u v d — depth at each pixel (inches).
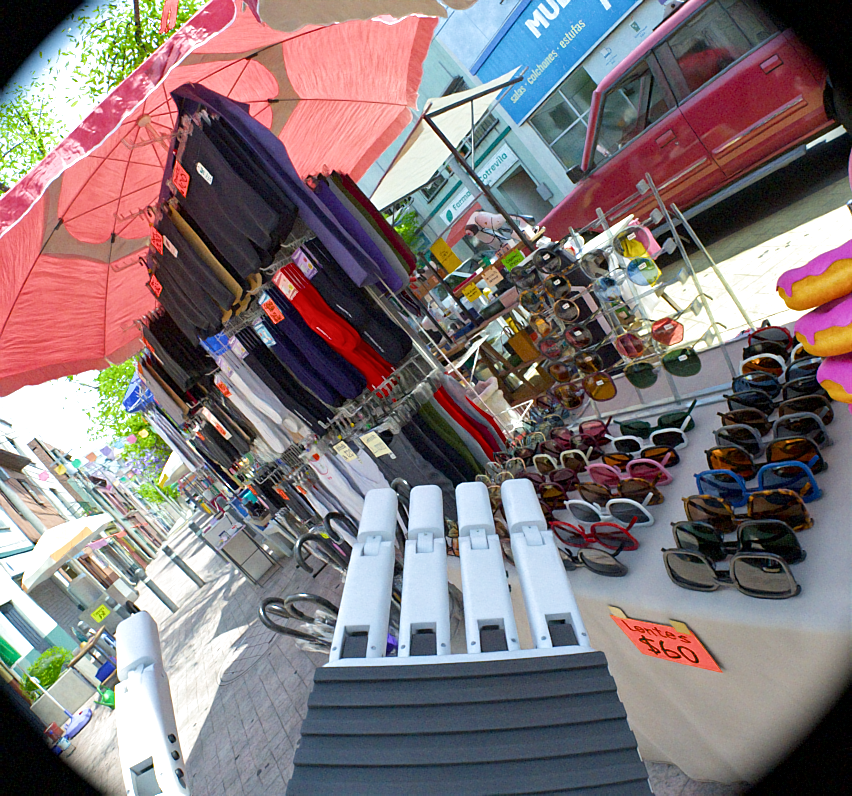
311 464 71.84
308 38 79.31
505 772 3.24
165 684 5.23
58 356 96.96
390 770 3.33
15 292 76.11
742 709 18.95
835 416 18.51
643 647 20.74
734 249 127.89
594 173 155.71
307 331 57.11
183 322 71.88
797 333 13.65
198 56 67.34
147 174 102.28
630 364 29.52
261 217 46.97
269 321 59.81
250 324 72.04
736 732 21.16
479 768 3.29
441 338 167.90
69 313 96.36
